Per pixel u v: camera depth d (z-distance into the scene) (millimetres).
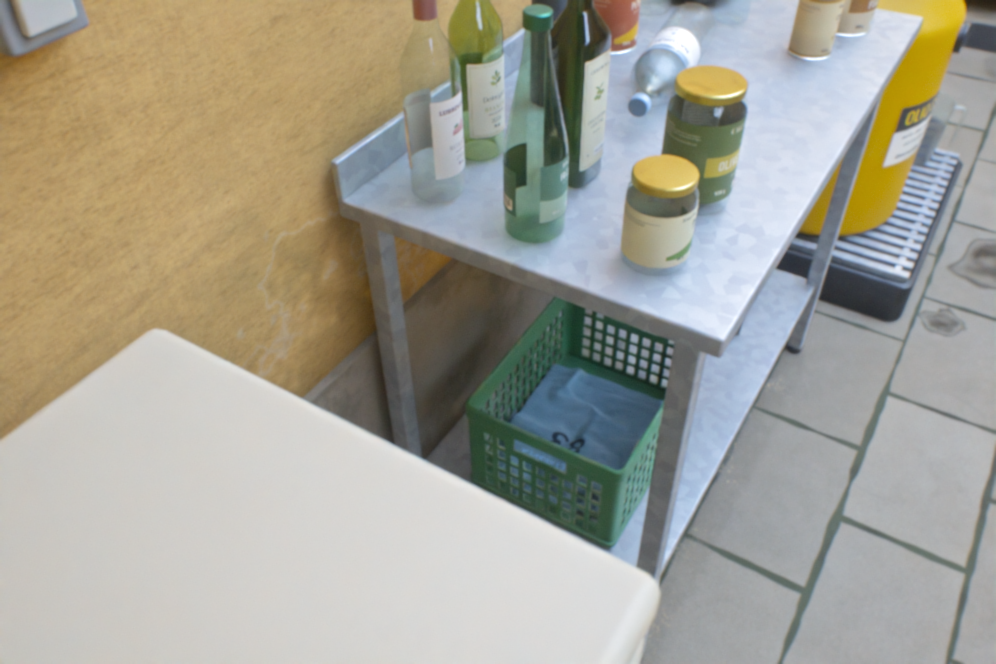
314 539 496
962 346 2141
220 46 929
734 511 1782
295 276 1182
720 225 1087
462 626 454
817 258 1933
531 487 1472
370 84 1175
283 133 1061
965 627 1579
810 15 1392
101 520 509
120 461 543
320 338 1286
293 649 446
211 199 996
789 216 1099
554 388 1676
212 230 1015
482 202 1137
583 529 1464
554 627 452
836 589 1642
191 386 592
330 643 448
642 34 1534
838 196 1816
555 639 447
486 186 1166
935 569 1670
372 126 1213
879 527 1745
